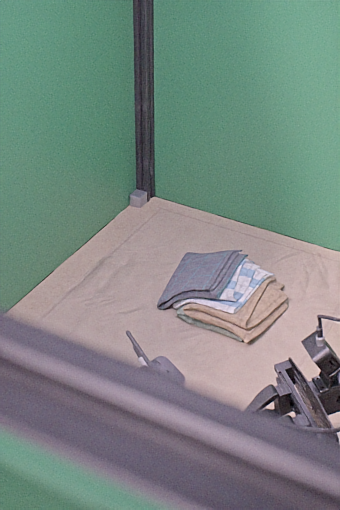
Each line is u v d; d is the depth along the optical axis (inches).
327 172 70.02
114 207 76.23
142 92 74.07
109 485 6.59
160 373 7.60
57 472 6.69
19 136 62.16
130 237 74.12
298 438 6.99
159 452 6.86
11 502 7.00
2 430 7.11
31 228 66.13
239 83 70.57
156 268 70.49
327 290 68.20
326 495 6.70
